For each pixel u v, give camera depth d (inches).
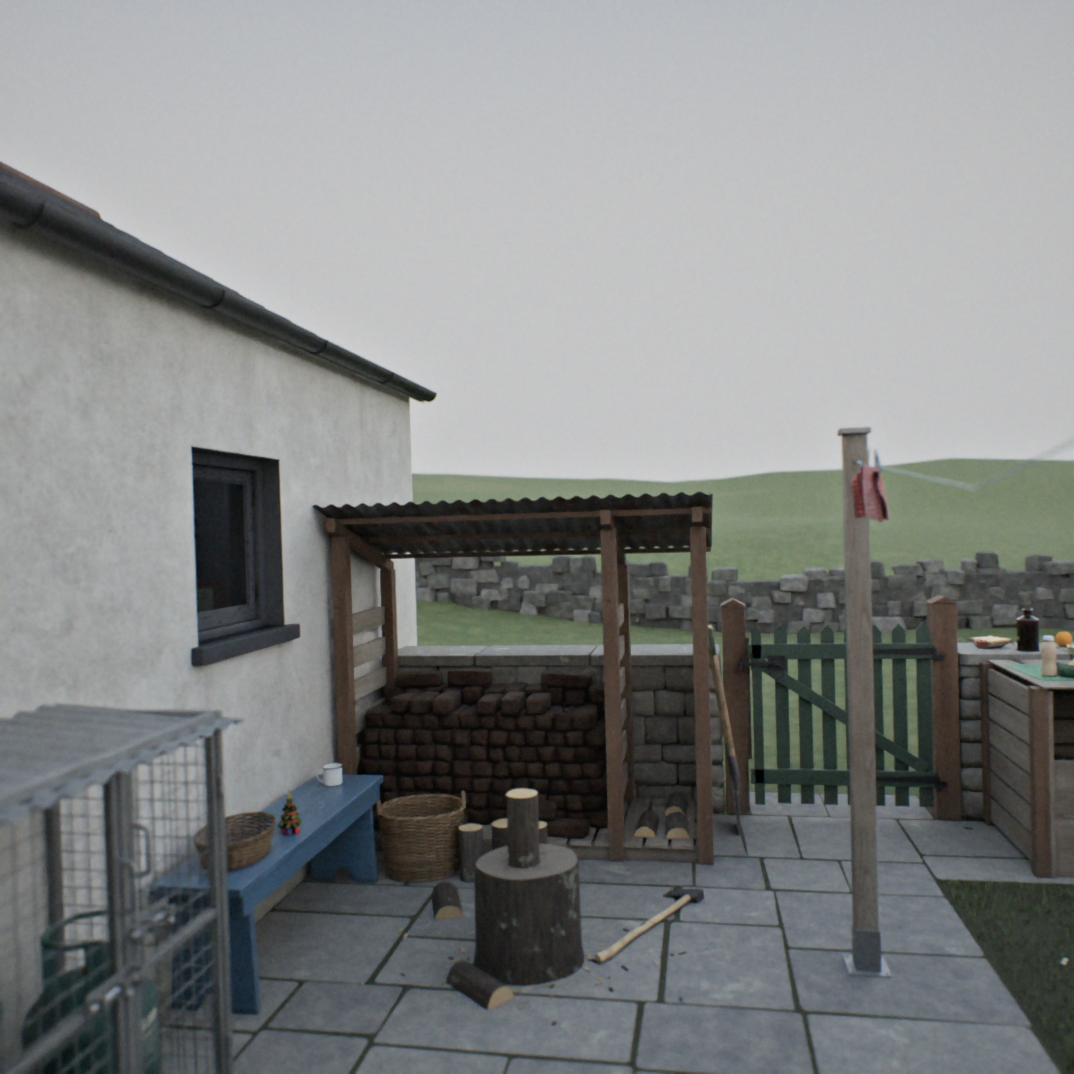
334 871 158.91
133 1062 79.66
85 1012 73.82
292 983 123.33
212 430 134.24
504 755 176.32
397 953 131.22
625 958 127.76
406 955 130.52
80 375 105.93
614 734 164.14
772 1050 104.58
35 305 98.93
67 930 101.16
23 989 94.53
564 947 123.14
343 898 151.49
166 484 122.42
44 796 68.71
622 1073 101.01
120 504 112.42
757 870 158.55
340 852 158.65
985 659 180.33
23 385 96.85
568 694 183.50
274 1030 111.95
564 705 181.41
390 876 159.28
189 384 128.56
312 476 168.44
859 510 115.97
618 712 163.94
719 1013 112.77
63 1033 71.33
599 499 159.85
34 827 96.63
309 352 162.02
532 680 196.81
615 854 164.50
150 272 111.17
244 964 115.61
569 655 195.05
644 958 127.60
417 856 156.54
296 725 159.37
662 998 116.90
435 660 199.97
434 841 157.06
